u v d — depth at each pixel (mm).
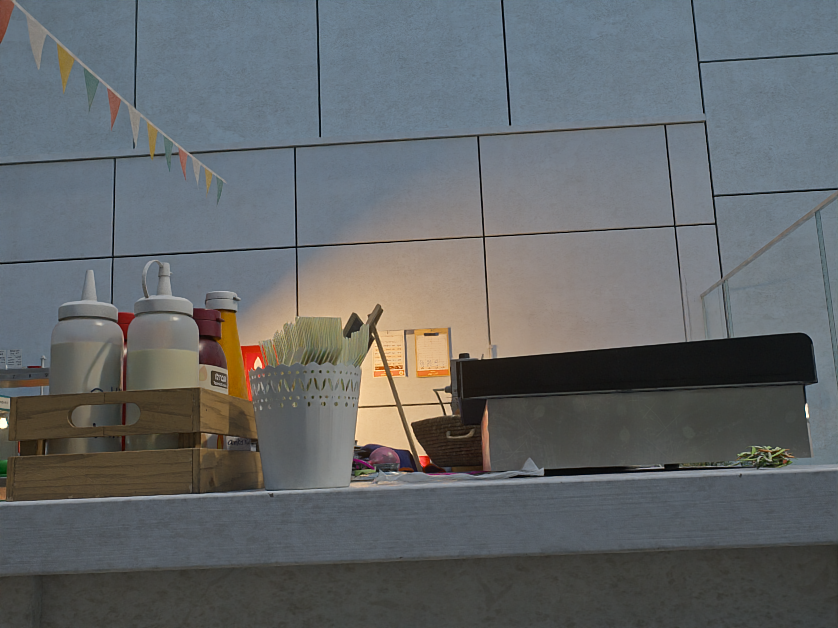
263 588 850
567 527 771
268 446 819
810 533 759
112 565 787
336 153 6088
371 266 5926
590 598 832
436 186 6004
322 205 6024
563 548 768
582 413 1005
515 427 1006
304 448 806
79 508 798
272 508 789
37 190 6161
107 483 840
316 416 810
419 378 5769
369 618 840
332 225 5994
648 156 5959
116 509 796
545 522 773
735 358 995
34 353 5946
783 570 827
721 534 763
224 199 6072
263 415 823
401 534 778
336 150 6092
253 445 1241
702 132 5969
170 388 852
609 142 5993
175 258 6013
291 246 5990
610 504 773
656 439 995
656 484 774
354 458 1802
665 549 764
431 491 784
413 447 1133
